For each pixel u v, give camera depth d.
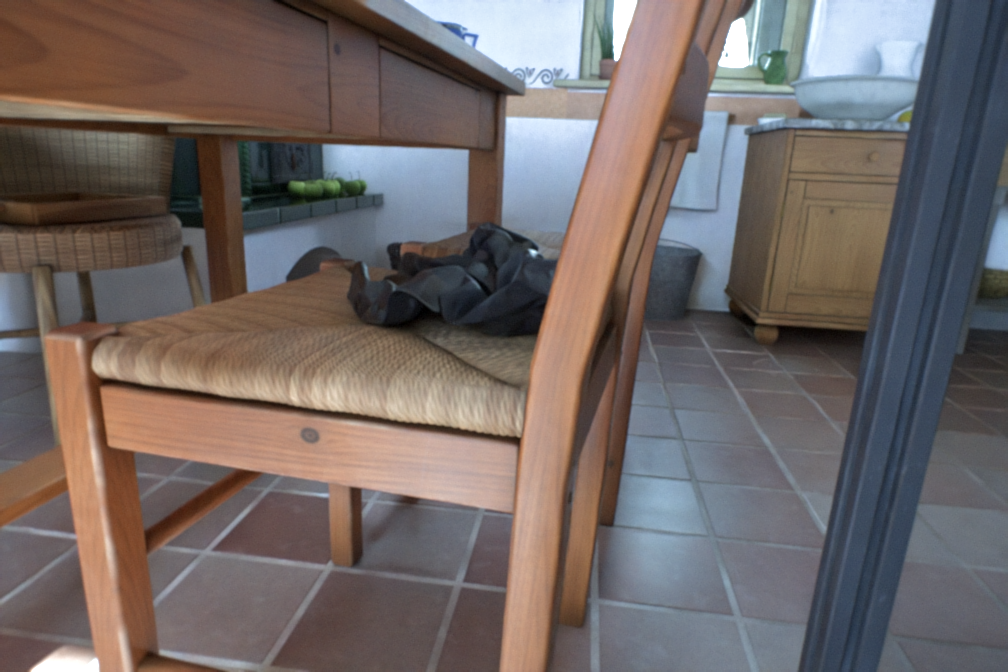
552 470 0.397
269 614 0.843
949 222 0.382
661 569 0.973
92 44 0.393
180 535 1.006
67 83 0.379
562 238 1.256
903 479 0.418
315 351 0.467
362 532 0.957
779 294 2.178
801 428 1.533
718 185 2.602
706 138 2.528
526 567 0.421
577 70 2.606
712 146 2.537
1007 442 1.503
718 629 0.850
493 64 1.164
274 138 1.561
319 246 2.293
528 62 2.615
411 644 0.802
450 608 0.871
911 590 0.948
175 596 0.869
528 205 2.768
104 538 0.506
